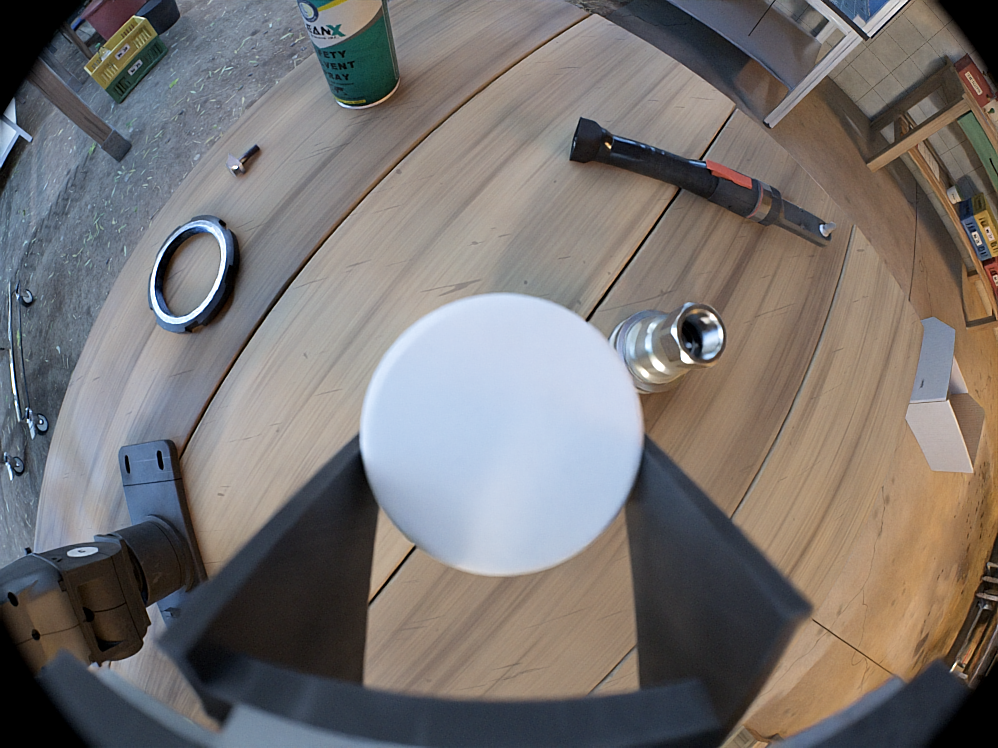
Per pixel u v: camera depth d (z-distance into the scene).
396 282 0.271
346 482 0.073
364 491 0.084
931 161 1.064
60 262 0.959
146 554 0.181
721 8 1.077
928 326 1.157
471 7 0.307
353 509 0.076
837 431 0.291
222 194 0.267
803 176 0.318
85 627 0.088
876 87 1.191
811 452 0.286
